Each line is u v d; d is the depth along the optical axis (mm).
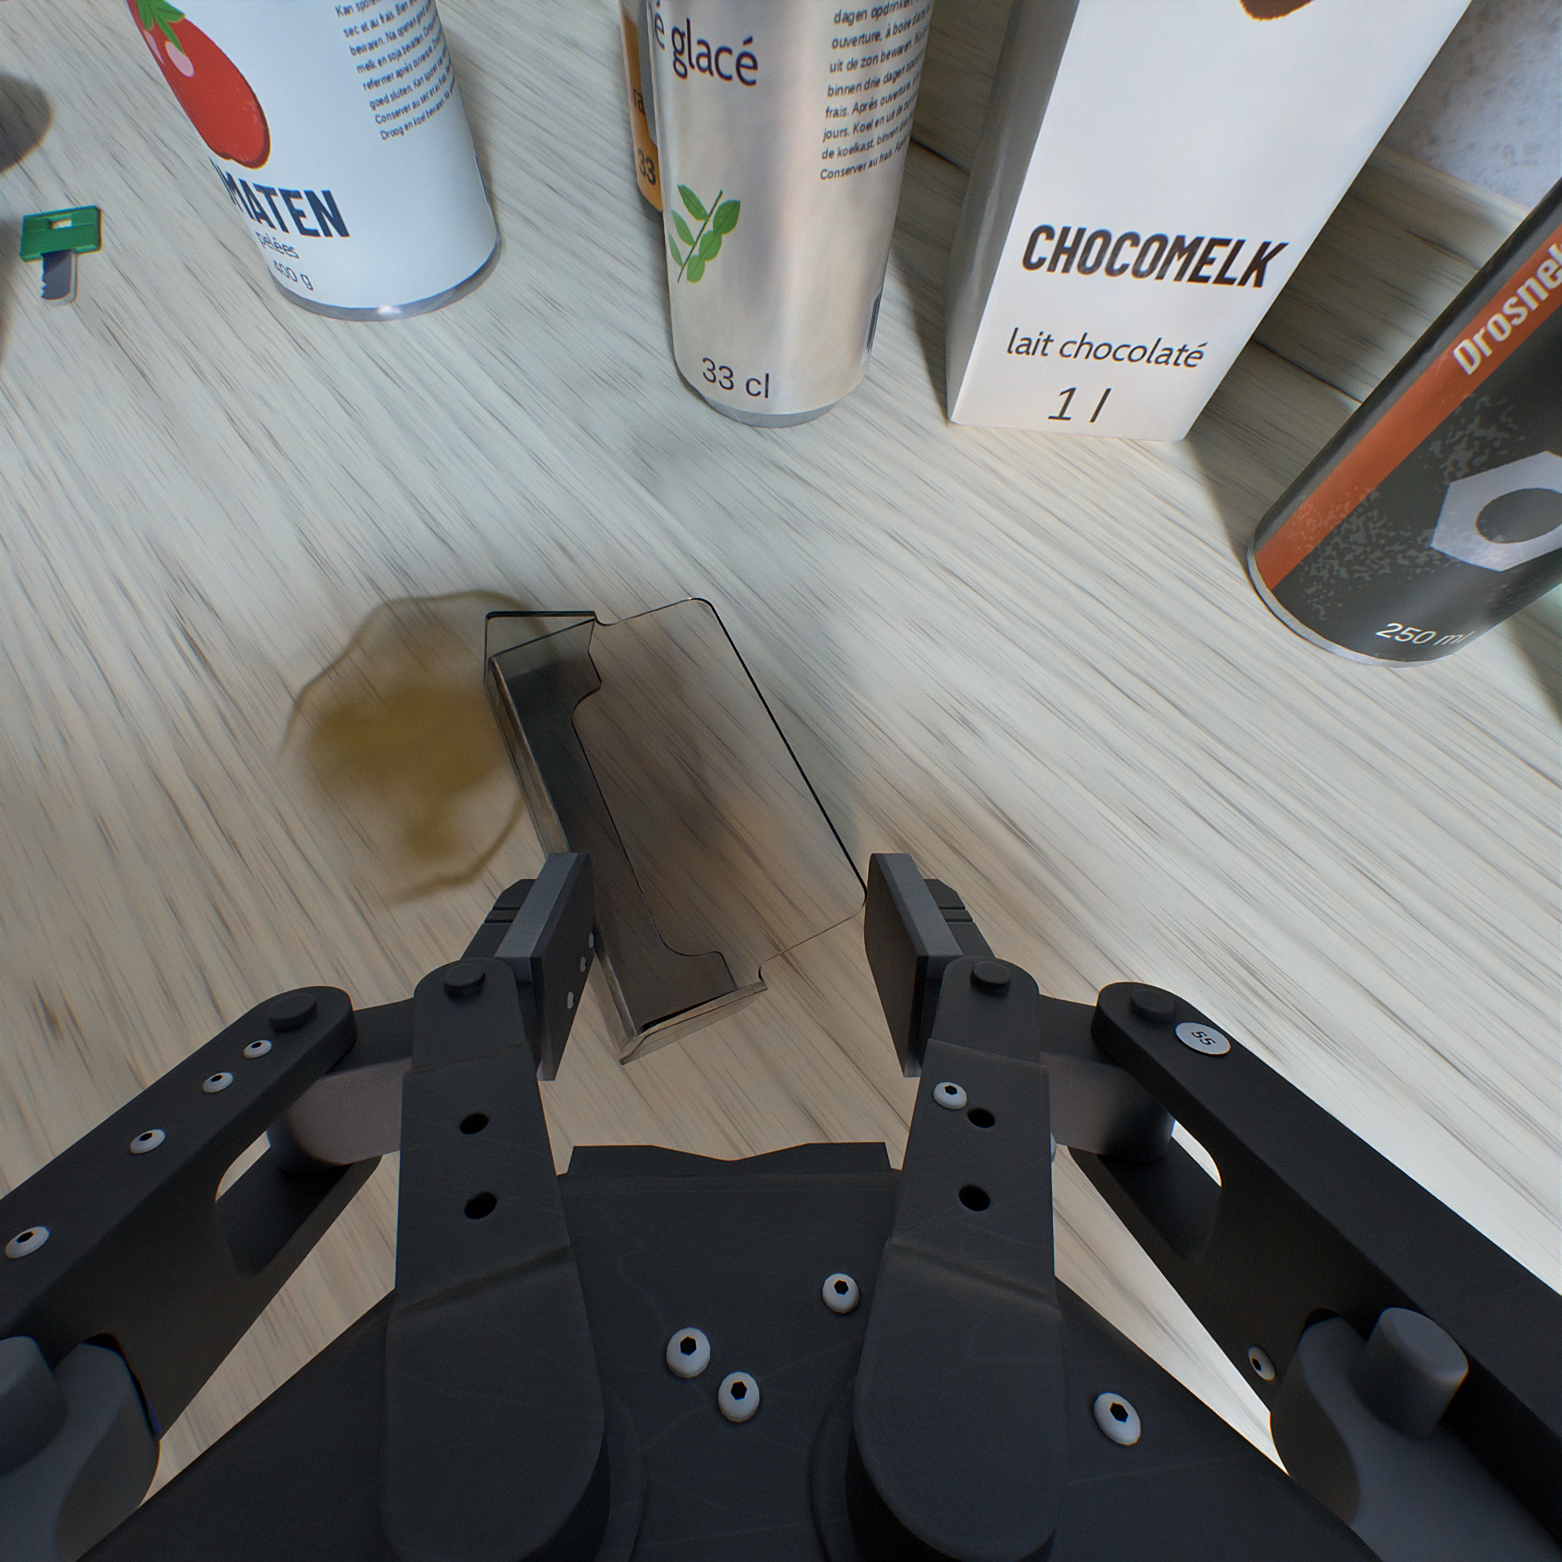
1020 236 167
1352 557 165
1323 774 169
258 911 149
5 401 210
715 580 189
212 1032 139
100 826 156
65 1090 134
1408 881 158
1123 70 140
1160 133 148
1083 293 177
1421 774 170
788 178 151
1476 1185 133
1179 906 154
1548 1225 131
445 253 223
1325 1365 59
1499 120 180
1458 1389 54
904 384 223
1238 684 179
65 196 254
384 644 178
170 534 191
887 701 174
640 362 224
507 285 239
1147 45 136
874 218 165
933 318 237
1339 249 207
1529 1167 135
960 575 192
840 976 146
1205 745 171
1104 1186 91
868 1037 141
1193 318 180
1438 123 188
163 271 238
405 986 143
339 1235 125
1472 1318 55
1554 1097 140
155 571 185
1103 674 179
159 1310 65
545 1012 103
